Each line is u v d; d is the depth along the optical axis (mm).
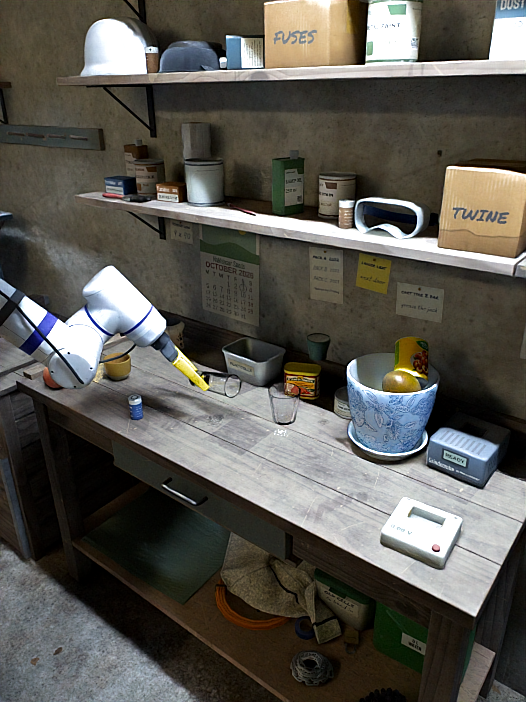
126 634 1804
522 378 1294
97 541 1903
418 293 1380
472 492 1193
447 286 1330
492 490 1198
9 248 2545
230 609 1627
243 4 1408
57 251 2310
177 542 1896
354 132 1343
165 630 1816
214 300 1830
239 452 1336
